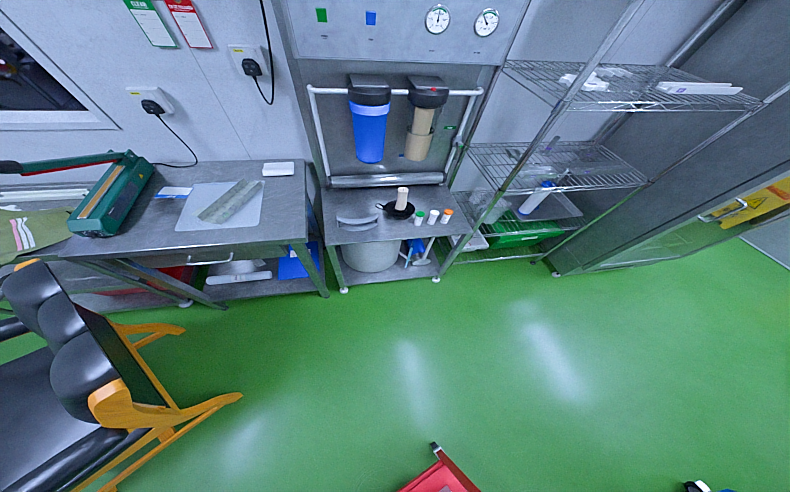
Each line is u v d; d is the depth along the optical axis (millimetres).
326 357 1363
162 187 946
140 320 1415
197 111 904
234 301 1526
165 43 716
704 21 899
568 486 1101
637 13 842
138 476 1023
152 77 792
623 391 1364
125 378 723
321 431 1159
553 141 1105
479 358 1419
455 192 1584
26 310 655
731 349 1566
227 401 1108
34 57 702
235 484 1029
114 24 672
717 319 1697
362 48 649
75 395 523
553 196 1550
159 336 1291
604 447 1200
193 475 1037
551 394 1329
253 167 1065
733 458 1209
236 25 712
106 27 675
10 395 805
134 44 715
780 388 1436
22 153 942
